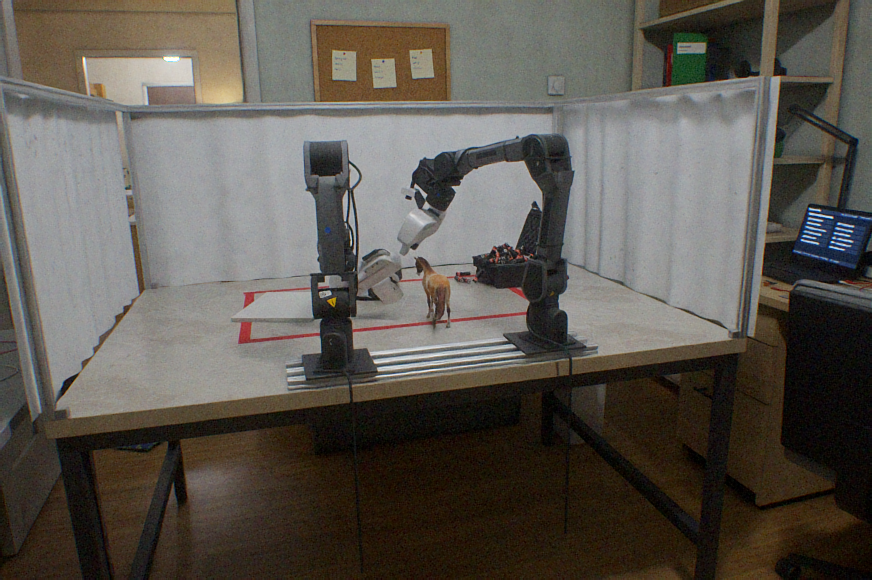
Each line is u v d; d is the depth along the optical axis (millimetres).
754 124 1351
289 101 2653
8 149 983
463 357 1344
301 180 2130
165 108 1944
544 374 1334
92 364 1366
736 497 2165
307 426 2775
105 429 1119
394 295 1634
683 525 1678
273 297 1862
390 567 1854
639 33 2984
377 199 2208
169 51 6142
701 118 1576
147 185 2008
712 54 2780
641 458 2444
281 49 2598
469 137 2256
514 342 1377
